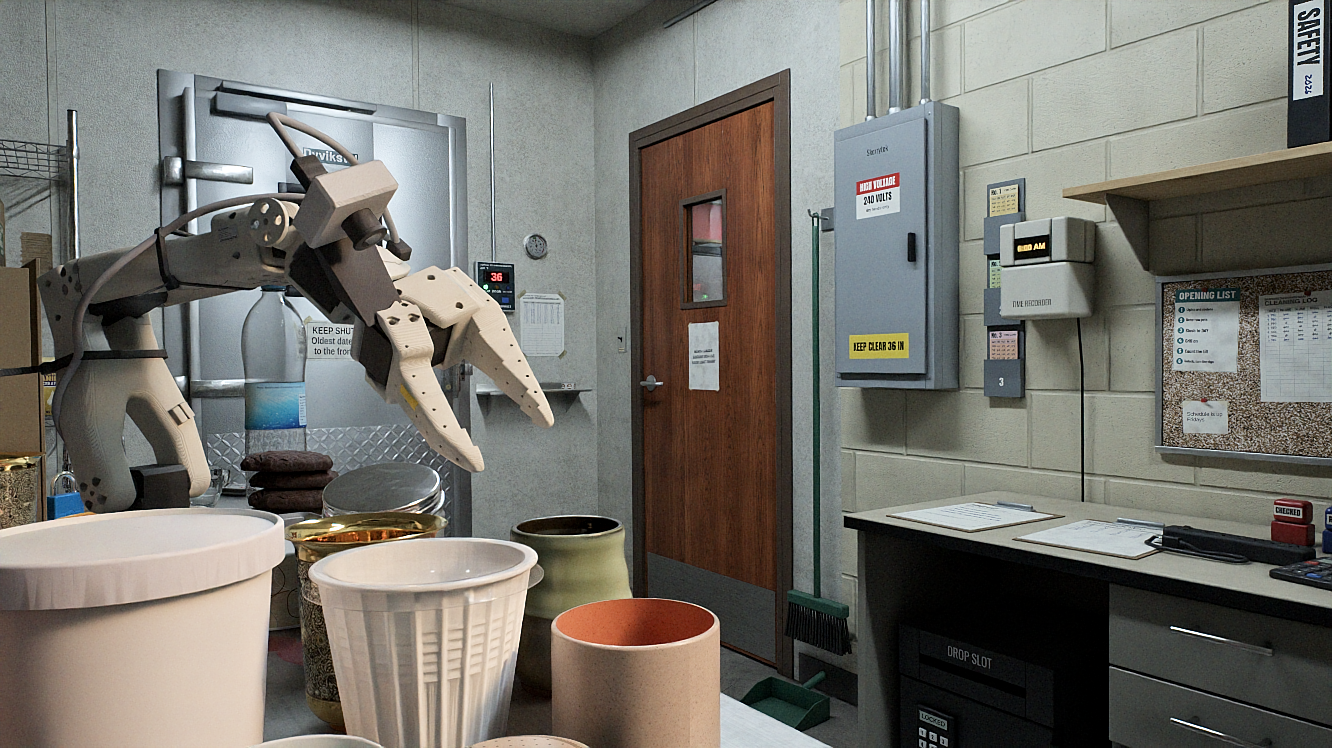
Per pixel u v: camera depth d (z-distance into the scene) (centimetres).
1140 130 200.9
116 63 295.9
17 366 96.3
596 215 403.3
